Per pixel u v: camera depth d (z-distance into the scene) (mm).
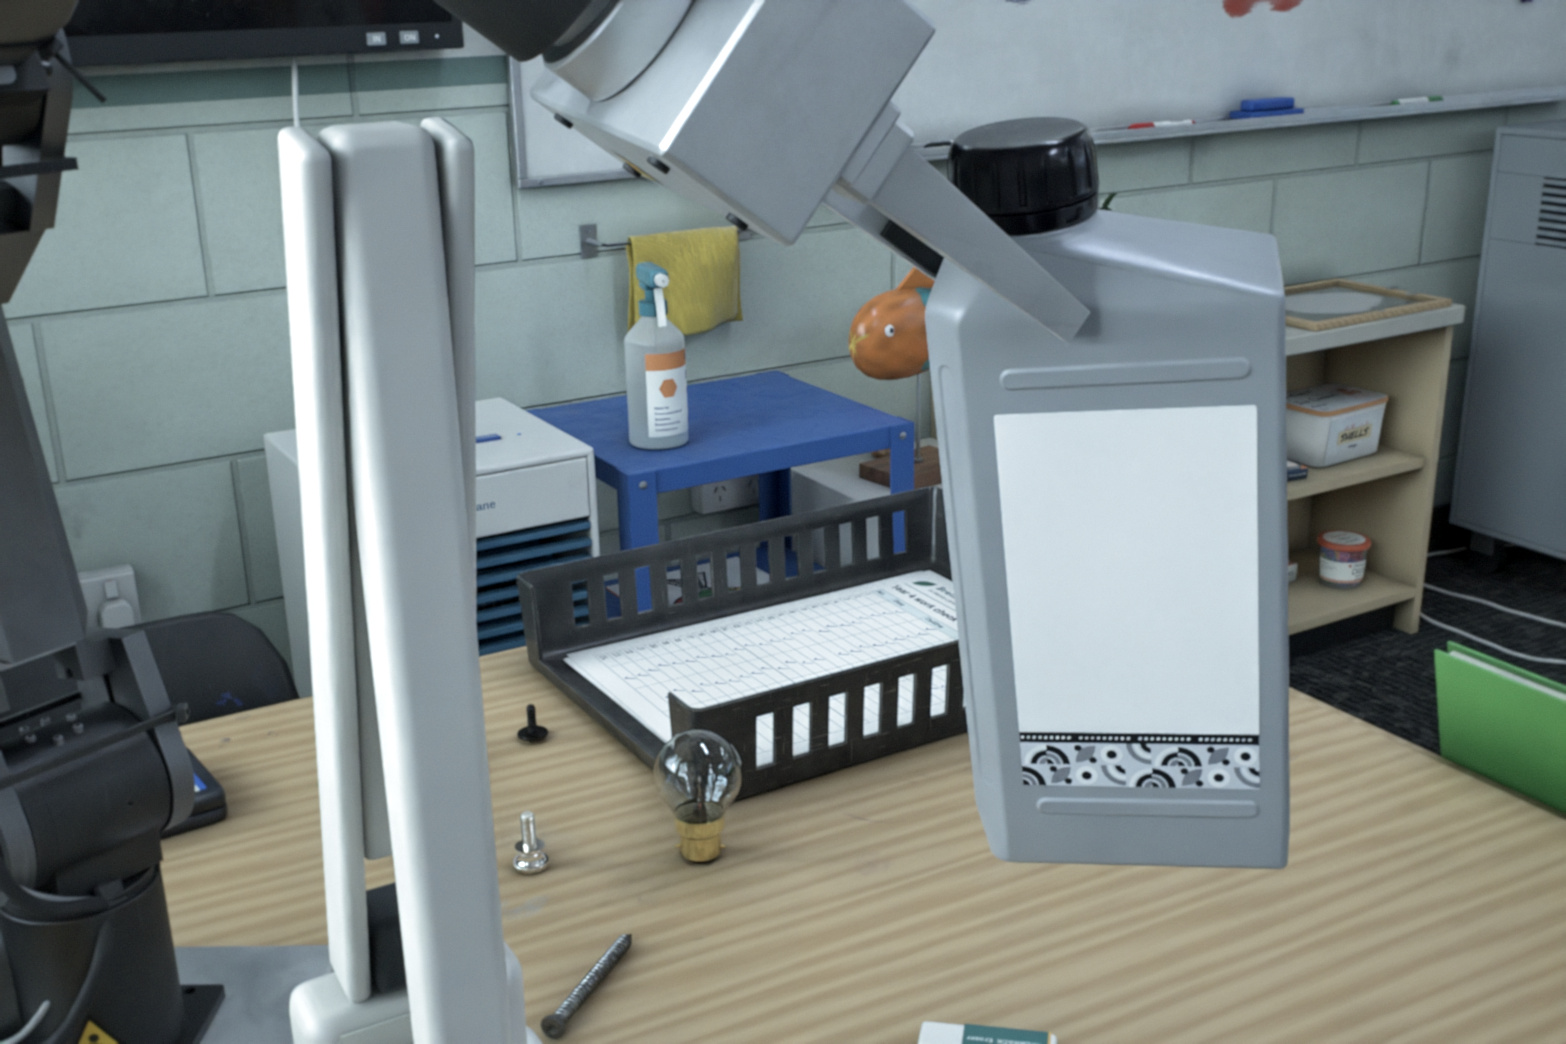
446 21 1985
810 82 387
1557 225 2933
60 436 1962
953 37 2433
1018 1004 749
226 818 928
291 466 1858
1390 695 2748
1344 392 2906
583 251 2238
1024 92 2526
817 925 814
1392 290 2858
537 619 1088
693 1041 729
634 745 982
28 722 1029
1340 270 3013
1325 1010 741
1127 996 753
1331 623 2928
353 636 441
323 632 440
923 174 426
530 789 953
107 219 1923
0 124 590
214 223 1985
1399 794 927
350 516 425
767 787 940
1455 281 3187
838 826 906
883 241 517
